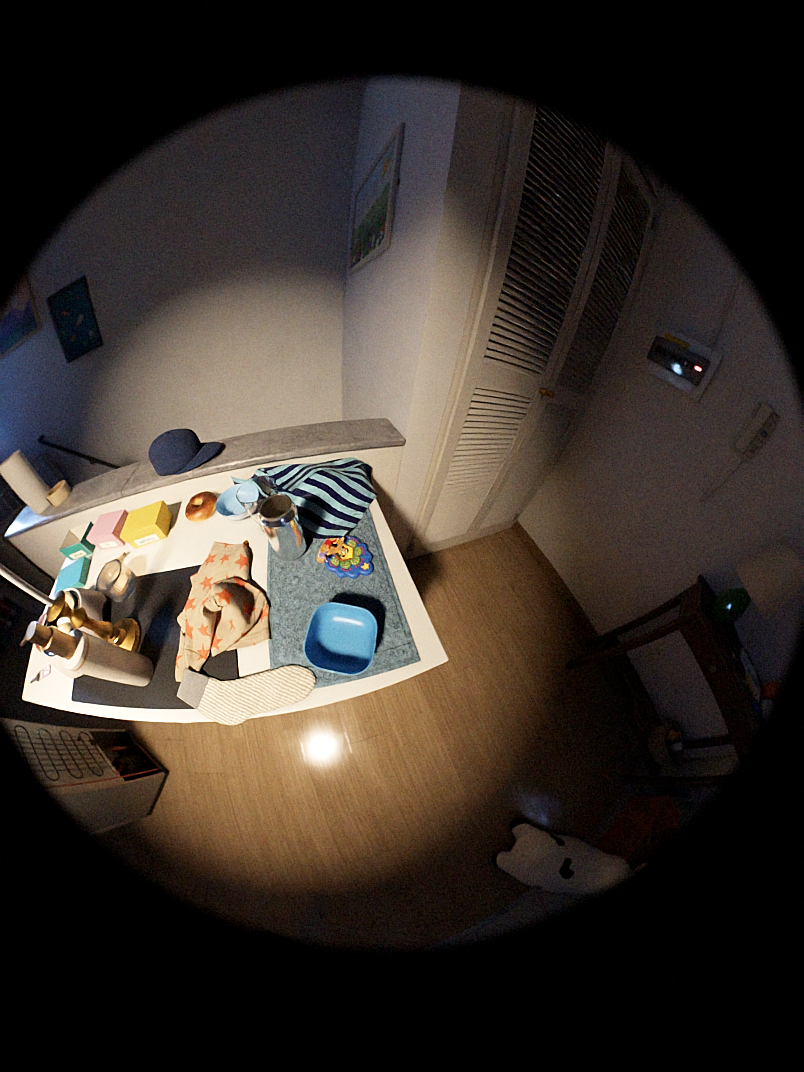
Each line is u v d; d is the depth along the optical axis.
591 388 0.704
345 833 0.349
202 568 0.347
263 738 0.580
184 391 1.001
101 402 0.703
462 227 0.245
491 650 0.943
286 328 1.018
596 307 0.405
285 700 0.234
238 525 0.439
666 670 0.456
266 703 0.226
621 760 0.405
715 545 0.325
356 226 0.564
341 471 0.582
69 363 0.411
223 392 1.135
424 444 0.701
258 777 0.458
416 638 0.327
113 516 0.330
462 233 0.257
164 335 0.709
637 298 0.364
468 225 0.241
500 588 1.197
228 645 0.261
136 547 0.345
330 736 0.639
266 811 0.361
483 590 1.183
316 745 0.603
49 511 0.269
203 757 0.445
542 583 1.233
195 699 0.198
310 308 0.977
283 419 1.454
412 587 0.391
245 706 0.215
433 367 0.511
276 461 0.562
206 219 0.367
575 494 1.022
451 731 0.680
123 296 0.414
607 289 0.348
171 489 0.472
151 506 0.372
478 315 0.412
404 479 0.791
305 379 1.305
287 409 1.412
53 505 0.282
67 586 0.205
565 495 1.088
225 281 0.673
